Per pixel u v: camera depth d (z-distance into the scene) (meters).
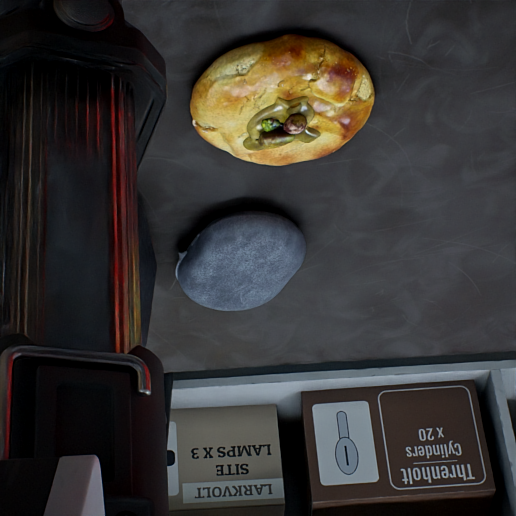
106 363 0.263
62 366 0.259
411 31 0.572
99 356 0.262
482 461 2.338
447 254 0.717
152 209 0.663
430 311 0.765
